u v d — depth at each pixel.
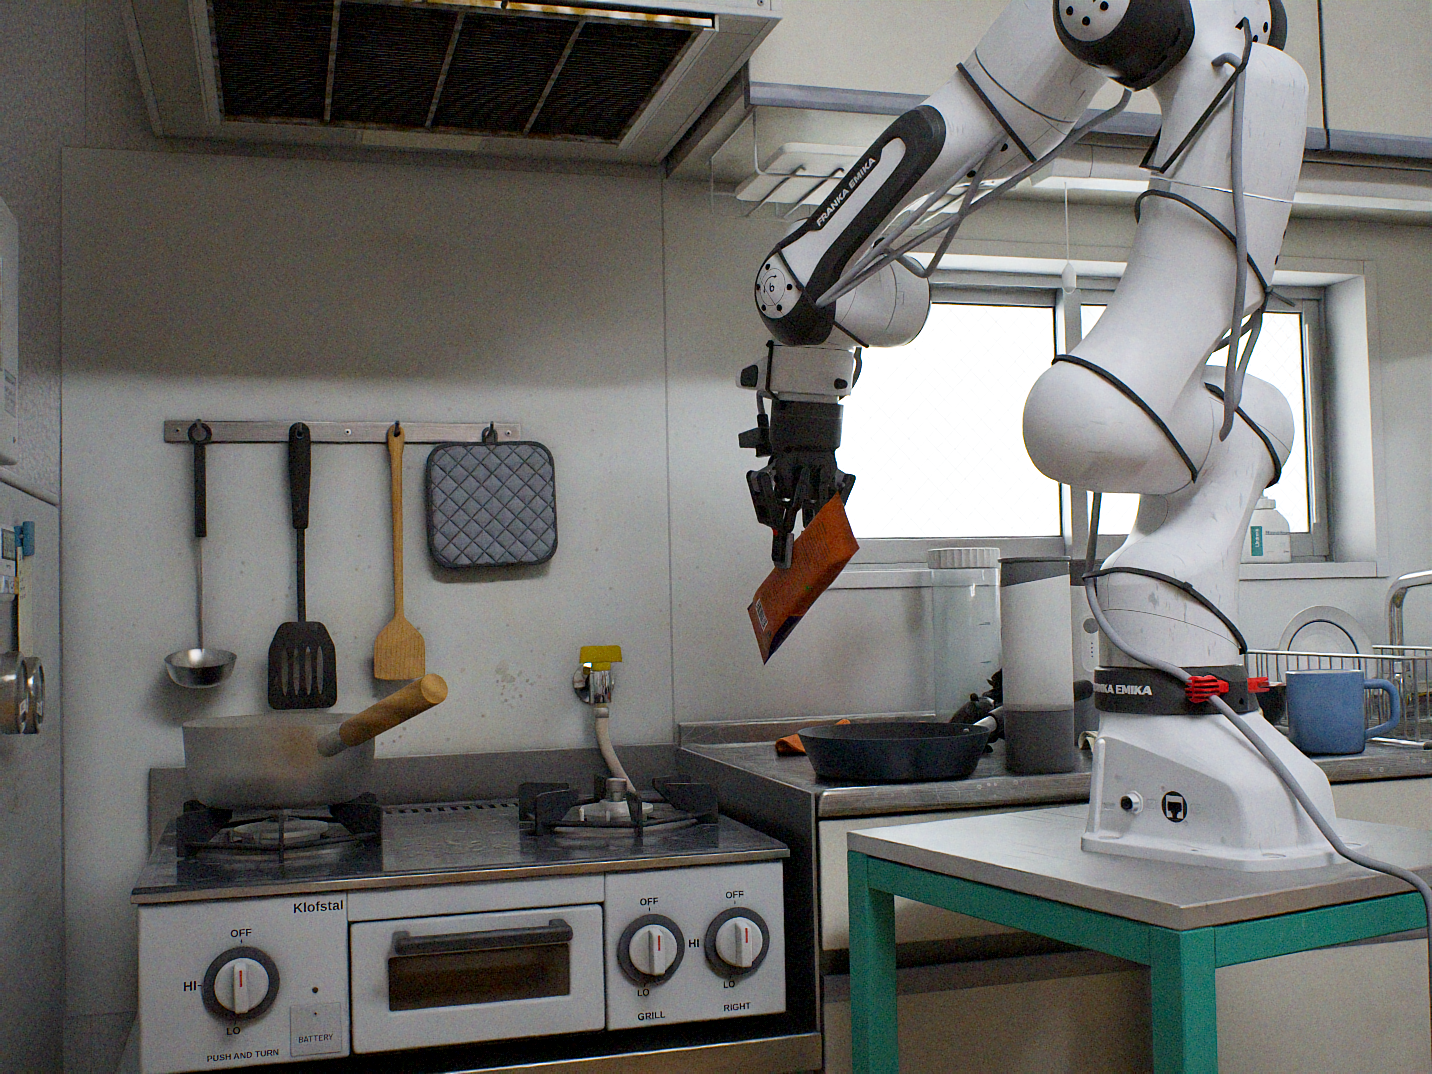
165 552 1.716
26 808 1.425
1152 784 1.151
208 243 1.745
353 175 1.795
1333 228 2.186
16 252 1.453
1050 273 2.139
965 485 2.141
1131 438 1.144
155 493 1.716
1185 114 1.138
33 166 1.698
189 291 1.736
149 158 1.731
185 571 1.721
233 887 1.247
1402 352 2.210
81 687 1.684
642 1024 1.342
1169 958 0.961
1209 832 1.110
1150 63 1.132
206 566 1.728
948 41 1.640
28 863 1.431
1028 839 1.229
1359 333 2.203
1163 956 0.965
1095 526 1.249
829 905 1.386
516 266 1.845
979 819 1.346
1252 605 2.117
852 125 1.702
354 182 1.795
